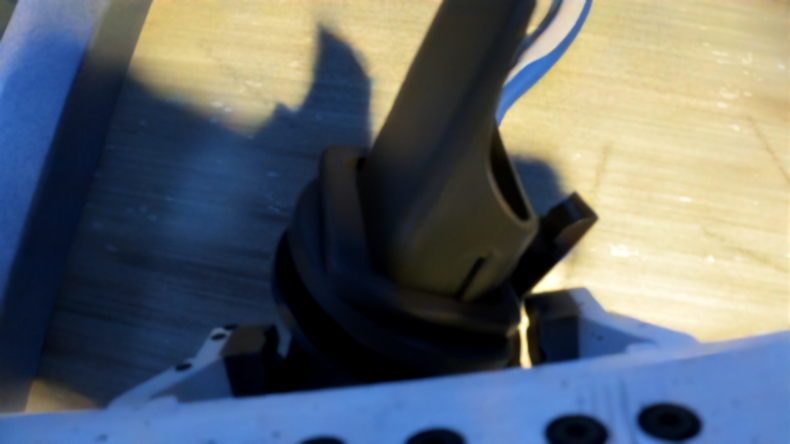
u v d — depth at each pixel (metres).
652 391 0.079
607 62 0.250
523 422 0.076
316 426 0.081
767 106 0.241
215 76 0.259
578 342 0.124
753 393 0.074
